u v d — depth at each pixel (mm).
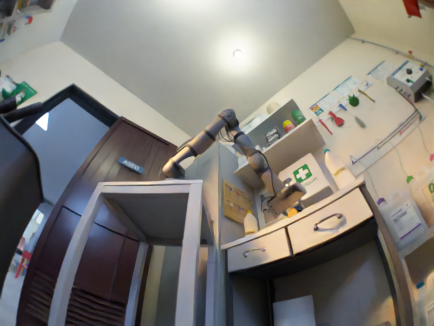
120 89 1950
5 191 124
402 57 702
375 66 967
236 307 637
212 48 1733
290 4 1294
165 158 1702
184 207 610
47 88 1075
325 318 499
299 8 1308
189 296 277
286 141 1136
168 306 779
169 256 1088
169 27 1546
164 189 510
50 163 3032
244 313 637
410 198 399
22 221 199
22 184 171
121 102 1844
